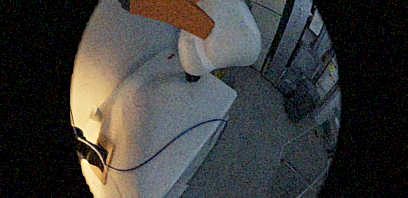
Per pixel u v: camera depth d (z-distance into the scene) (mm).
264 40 1391
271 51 1765
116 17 260
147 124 302
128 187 184
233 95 388
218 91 393
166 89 387
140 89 383
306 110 952
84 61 195
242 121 1268
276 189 775
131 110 325
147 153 252
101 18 190
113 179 180
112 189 161
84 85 232
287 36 1040
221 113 342
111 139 250
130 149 248
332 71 619
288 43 1089
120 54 384
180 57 102
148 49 538
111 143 232
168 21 57
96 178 153
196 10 53
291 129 1198
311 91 813
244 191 816
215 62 92
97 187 138
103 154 189
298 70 1133
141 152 250
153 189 200
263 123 1257
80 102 225
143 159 240
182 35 86
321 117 1108
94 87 299
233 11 61
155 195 192
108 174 171
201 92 386
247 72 1833
